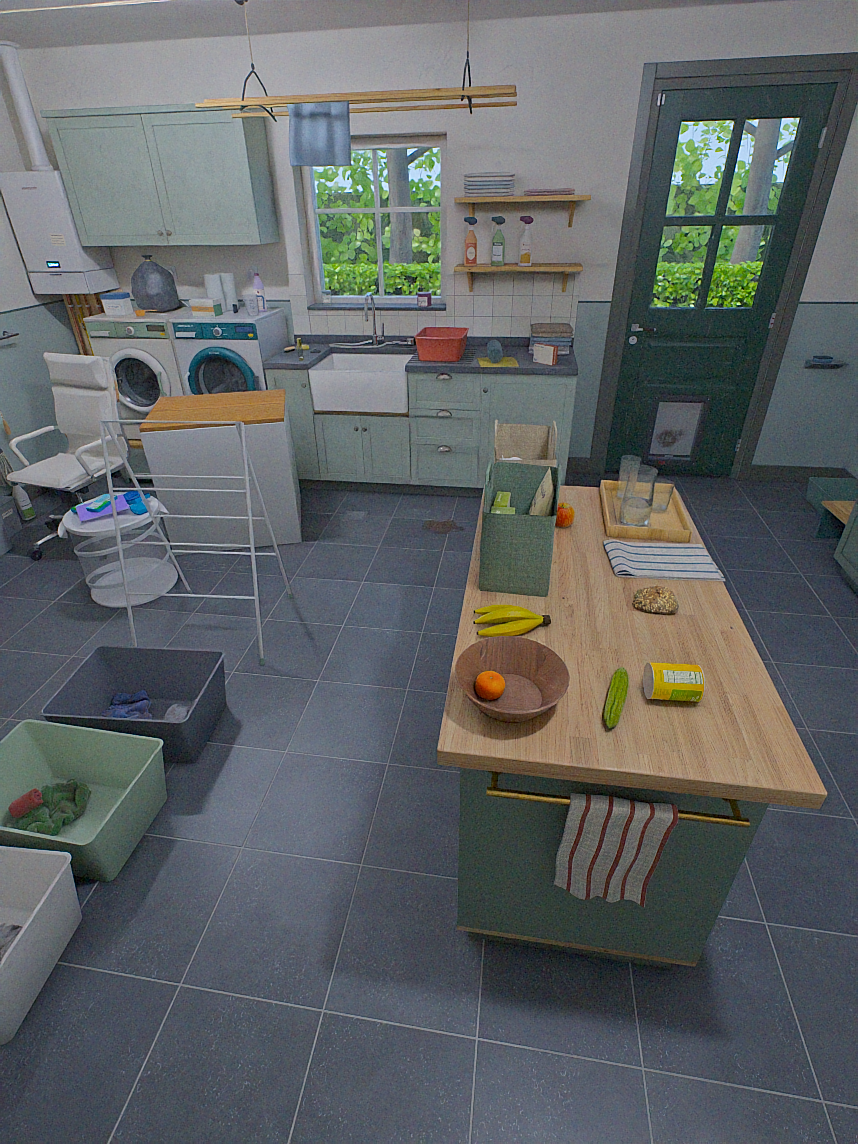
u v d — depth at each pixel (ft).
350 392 12.557
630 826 3.787
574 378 11.764
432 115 11.544
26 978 4.930
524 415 12.334
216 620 9.771
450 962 5.306
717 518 12.586
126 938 5.528
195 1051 4.778
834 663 8.617
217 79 11.783
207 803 6.768
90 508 9.758
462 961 5.312
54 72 12.154
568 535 6.090
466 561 11.248
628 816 3.744
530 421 12.381
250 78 11.690
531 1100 4.482
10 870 5.516
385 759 7.262
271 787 6.940
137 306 14.429
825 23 10.038
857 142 10.772
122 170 11.900
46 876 5.496
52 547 11.990
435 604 10.056
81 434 11.994
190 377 13.034
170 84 11.950
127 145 11.653
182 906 5.773
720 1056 4.692
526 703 4.026
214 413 10.983
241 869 6.086
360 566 11.157
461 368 11.959
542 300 12.935
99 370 11.050
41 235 12.806
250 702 8.138
